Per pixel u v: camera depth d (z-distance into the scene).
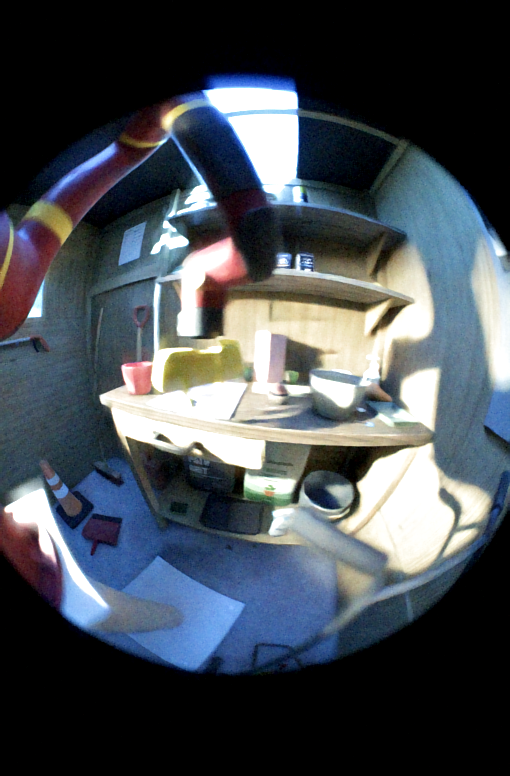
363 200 0.407
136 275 0.737
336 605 0.236
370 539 0.375
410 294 0.381
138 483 0.597
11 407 0.356
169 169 0.365
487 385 0.104
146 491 0.610
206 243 0.656
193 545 0.651
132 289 0.790
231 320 0.746
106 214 0.563
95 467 0.967
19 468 0.333
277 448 0.722
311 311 0.668
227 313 0.740
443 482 0.186
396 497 0.357
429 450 0.281
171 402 0.446
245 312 0.725
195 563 0.542
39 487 0.445
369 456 0.619
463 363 0.187
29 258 0.055
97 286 0.802
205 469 0.793
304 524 0.092
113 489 0.894
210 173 0.095
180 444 0.433
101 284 0.792
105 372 0.996
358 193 0.389
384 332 0.582
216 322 0.288
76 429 0.881
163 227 0.620
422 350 0.359
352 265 0.563
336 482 0.714
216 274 0.223
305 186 0.456
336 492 0.700
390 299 0.421
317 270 0.609
